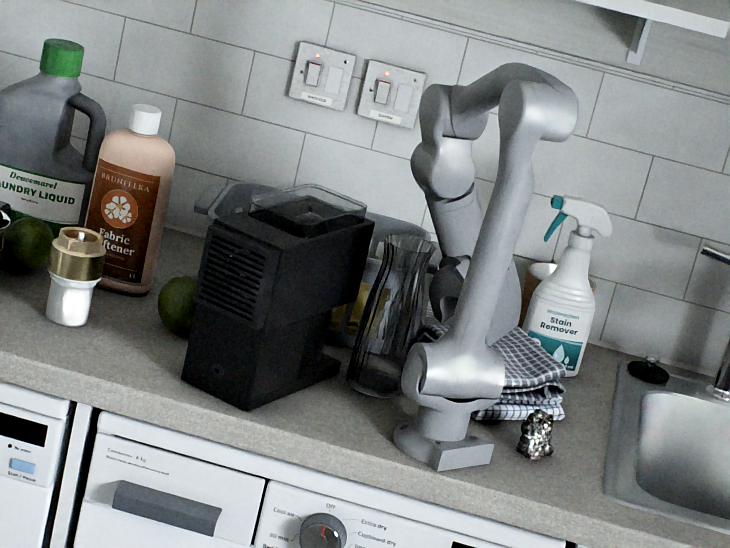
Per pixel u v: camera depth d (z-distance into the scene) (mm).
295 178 2841
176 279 2496
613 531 2263
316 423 2343
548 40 2721
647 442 2725
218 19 2787
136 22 2810
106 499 2385
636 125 2726
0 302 2478
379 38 2753
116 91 2848
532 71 2199
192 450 2346
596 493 2333
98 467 2373
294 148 2827
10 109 2636
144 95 2842
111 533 2406
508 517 2281
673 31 2686
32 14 2835
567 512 2267
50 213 2674
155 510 2348
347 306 2568
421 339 2577
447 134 2364
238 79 2809
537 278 2706
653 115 2718
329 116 2802
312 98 2788
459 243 2411
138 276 2585
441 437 2315
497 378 2306
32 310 2477
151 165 2532
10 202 2675
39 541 2429
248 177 2853
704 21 2437
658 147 2730
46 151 2645
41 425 2369
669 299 2796
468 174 2374
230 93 2818
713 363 2814
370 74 2762
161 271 2714
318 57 2768
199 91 2825
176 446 2348
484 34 2723
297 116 2811
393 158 2805
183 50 2811
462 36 2731
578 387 2652
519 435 2448
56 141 2644
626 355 2817
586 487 2343
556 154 2760
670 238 2768
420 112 2383
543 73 2192
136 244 2568
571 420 2534
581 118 2737
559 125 2151
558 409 2514
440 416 2306
